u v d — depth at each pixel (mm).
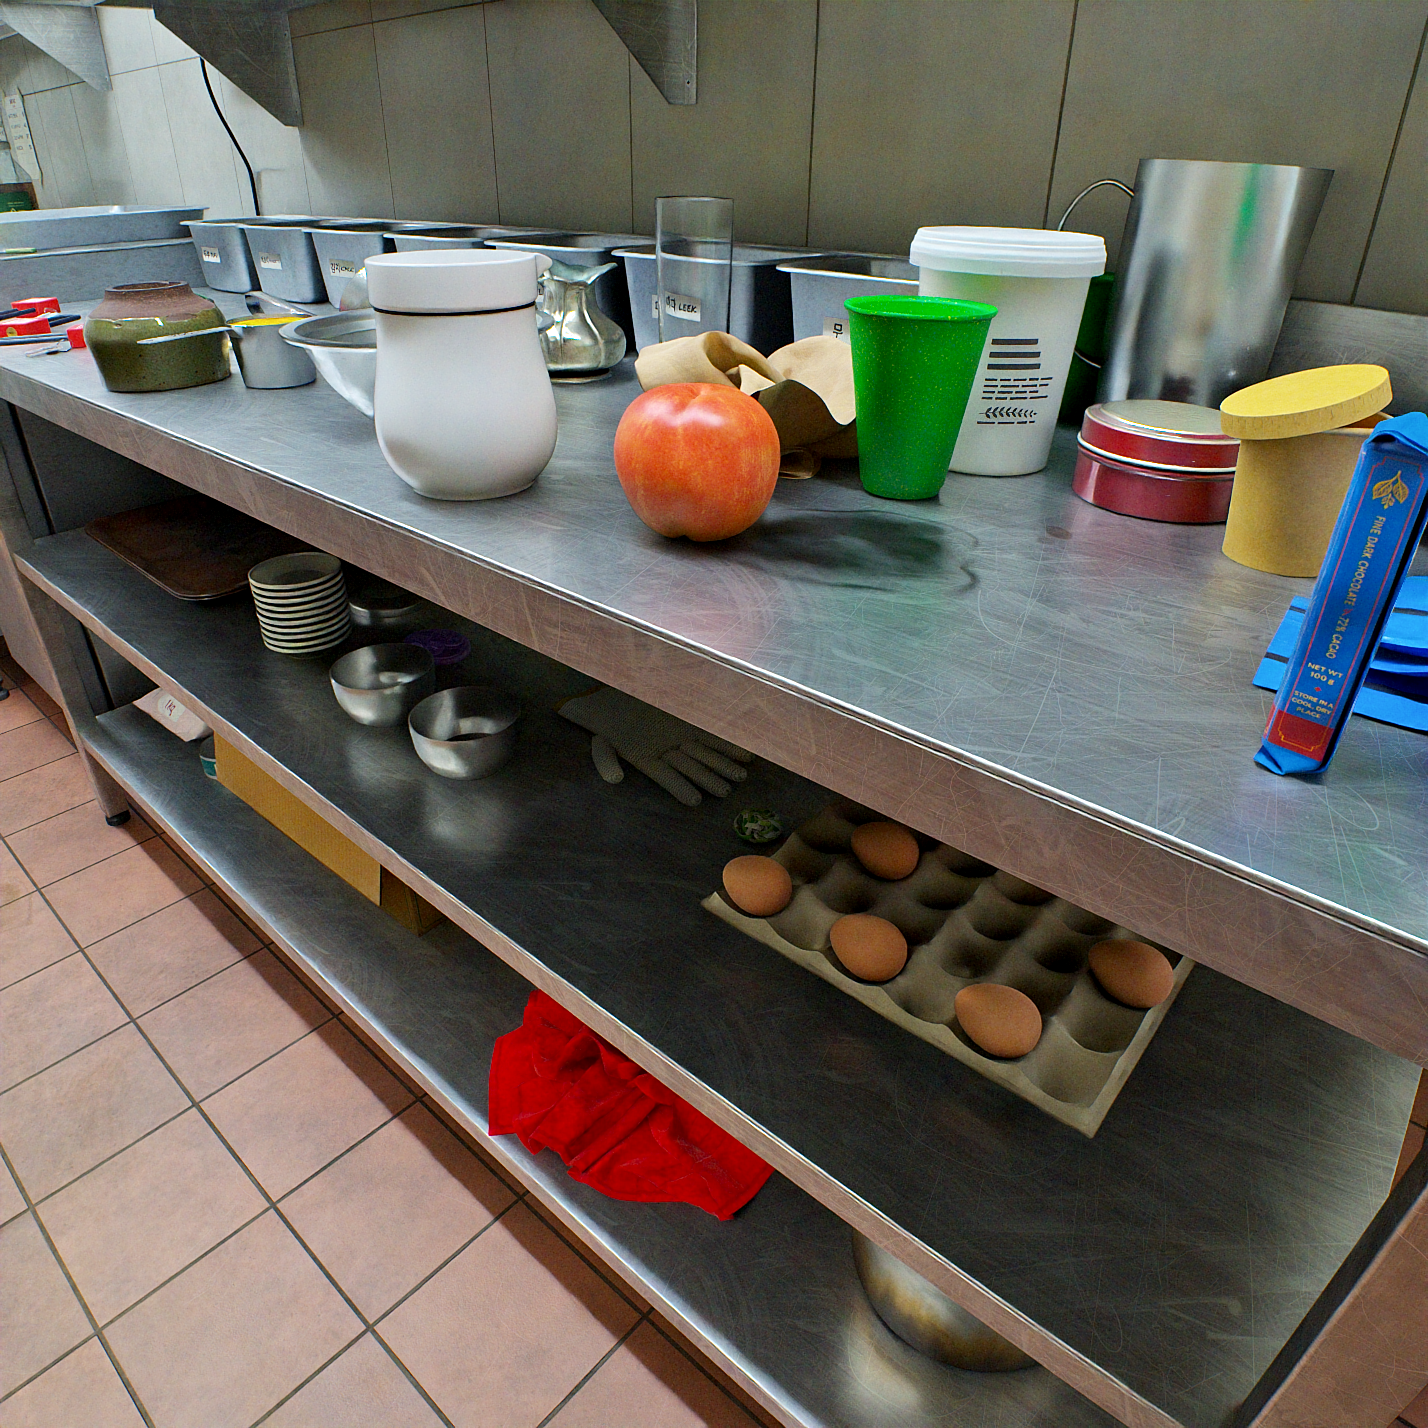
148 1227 1022
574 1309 963
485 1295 973
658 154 1023
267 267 1298
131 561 1272
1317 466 434
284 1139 1126
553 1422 870
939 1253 502
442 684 1039
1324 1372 354
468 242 1013
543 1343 933
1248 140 672
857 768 358
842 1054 618
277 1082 1197
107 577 1294
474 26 1124
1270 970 277
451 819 830
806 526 514
